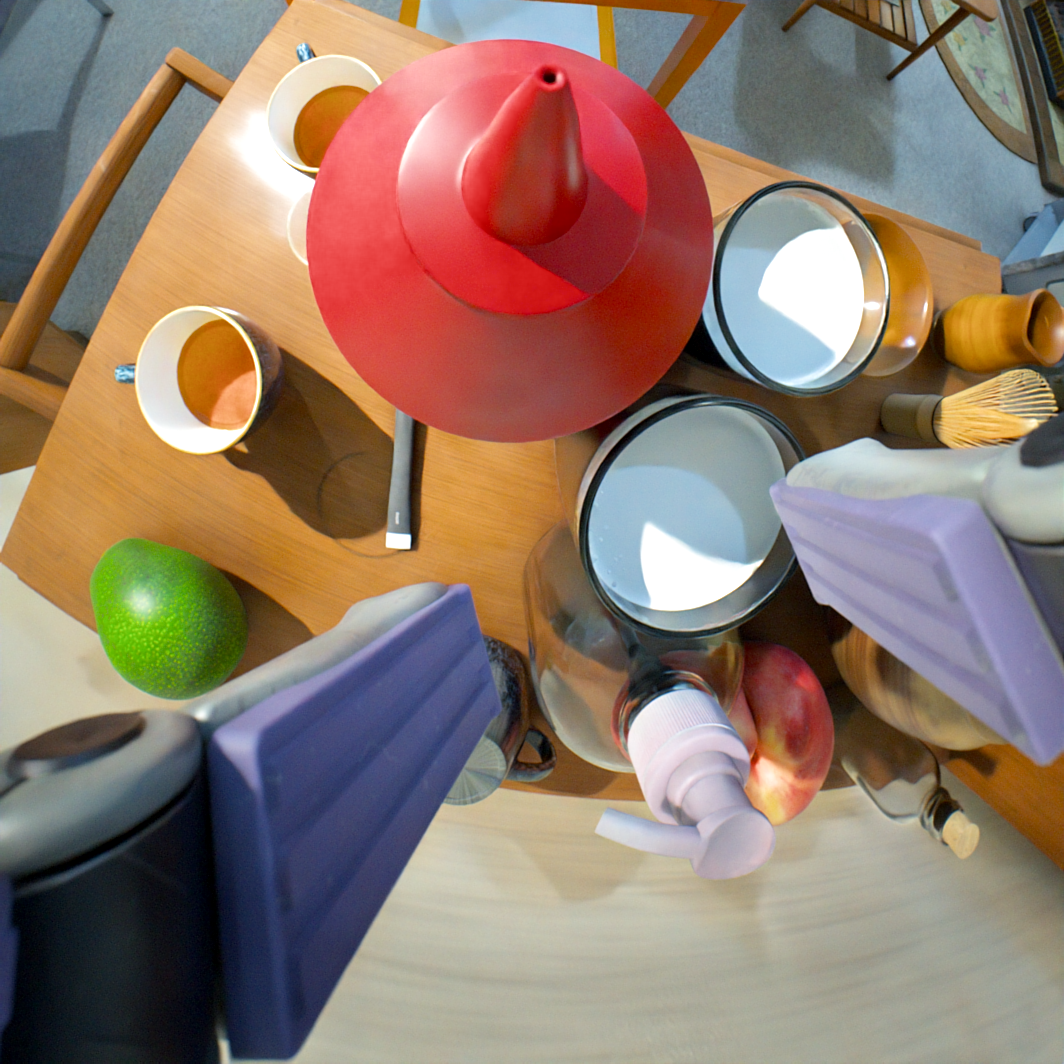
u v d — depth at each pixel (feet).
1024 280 3.159
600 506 0.368
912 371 0.871
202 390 0.512
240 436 0.446
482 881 0.272
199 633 0.306
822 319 0.508
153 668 0.250
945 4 5.446
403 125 0.241
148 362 0.460
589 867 0.322
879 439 0.784
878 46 4.718
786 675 0.407
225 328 0.566
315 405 0.619
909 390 0.848
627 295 0.223
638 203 0.209
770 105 3.985
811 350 0.487
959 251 1.050
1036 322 0.755
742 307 0.497
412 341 0.201
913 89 4.559
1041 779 0.344
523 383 0.206
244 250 0.701
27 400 0.471
